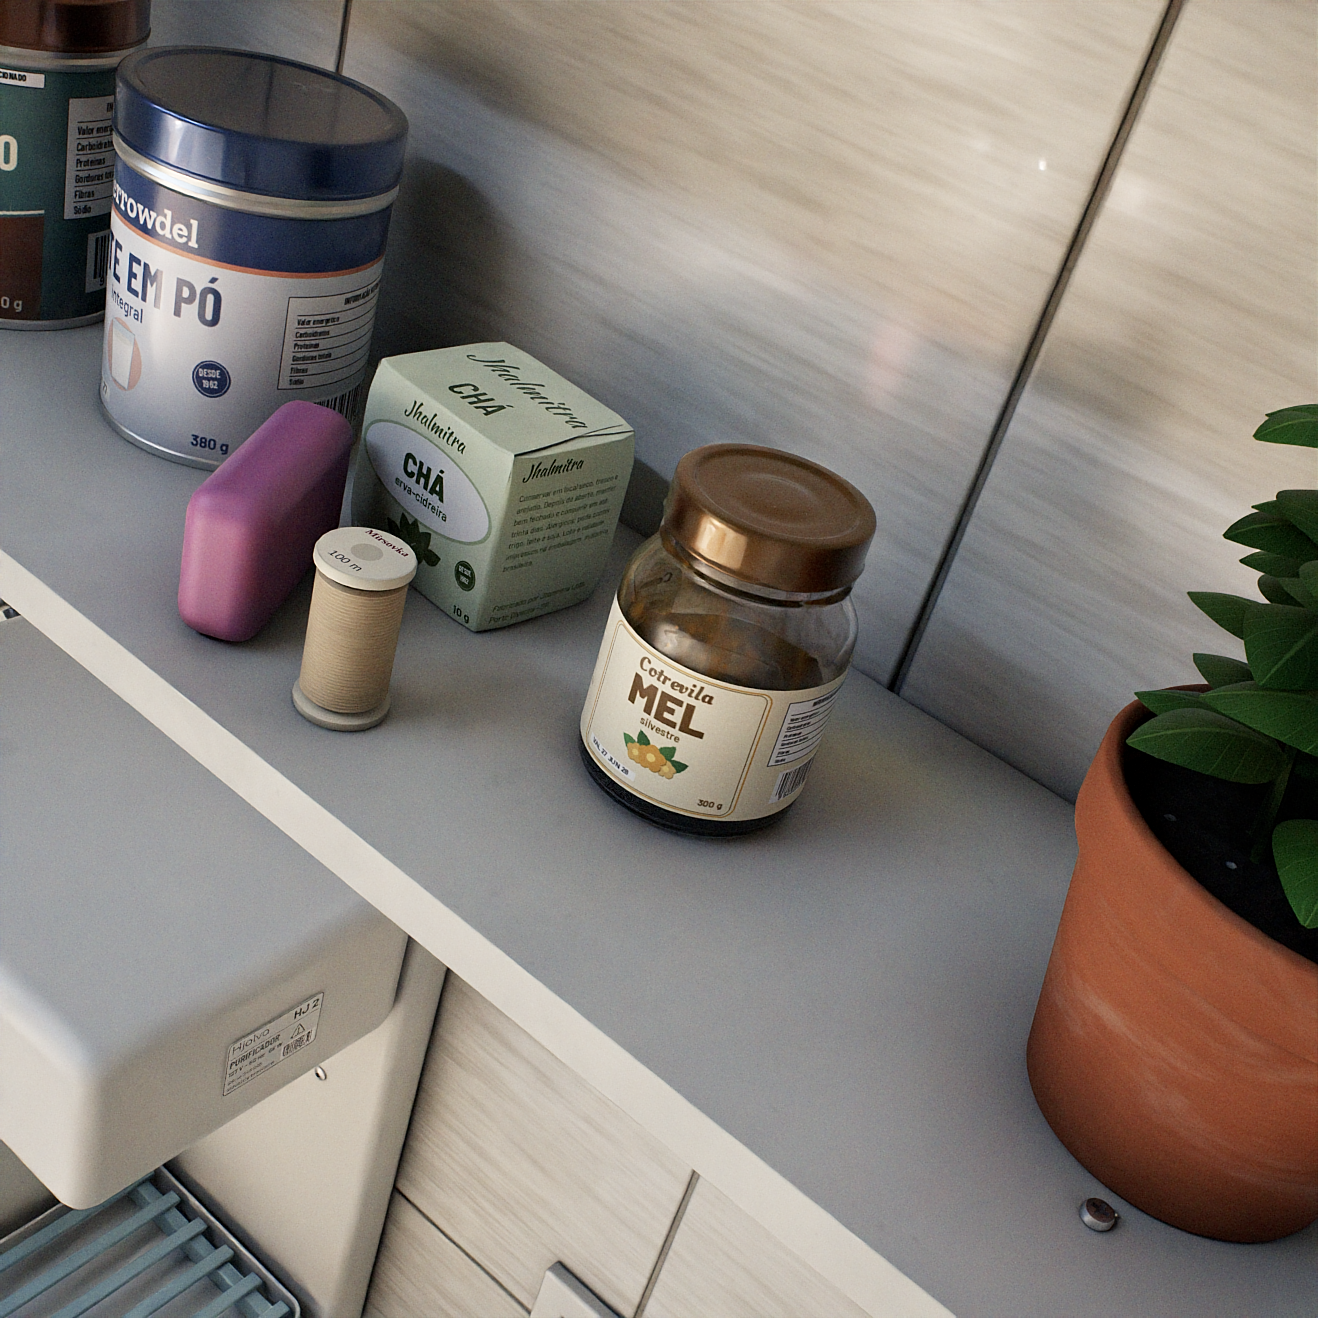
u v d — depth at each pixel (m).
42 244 0.588
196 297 0.520
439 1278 0.846
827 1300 0.668
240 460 0.466
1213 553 0.466
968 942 0.448
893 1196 0.367
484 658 0.503
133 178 0.511
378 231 0.540
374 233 0.537
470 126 0.585
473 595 0.504
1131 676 0.494
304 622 0.494
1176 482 0.466
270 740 0.444
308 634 0.447
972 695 0.531
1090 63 0.443
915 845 0.479
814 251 0.514
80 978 0.601
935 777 0.511
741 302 0.538
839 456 0.533
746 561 0.409
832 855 0.465
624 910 0.424
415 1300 0.868
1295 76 0.413
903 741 0.524
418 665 0.491
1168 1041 0.350
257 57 0.557
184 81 0.518
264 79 0.540
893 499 0.526
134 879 0.649
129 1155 0.616
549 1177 0.759
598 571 0.539
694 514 0.413
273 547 0.459
